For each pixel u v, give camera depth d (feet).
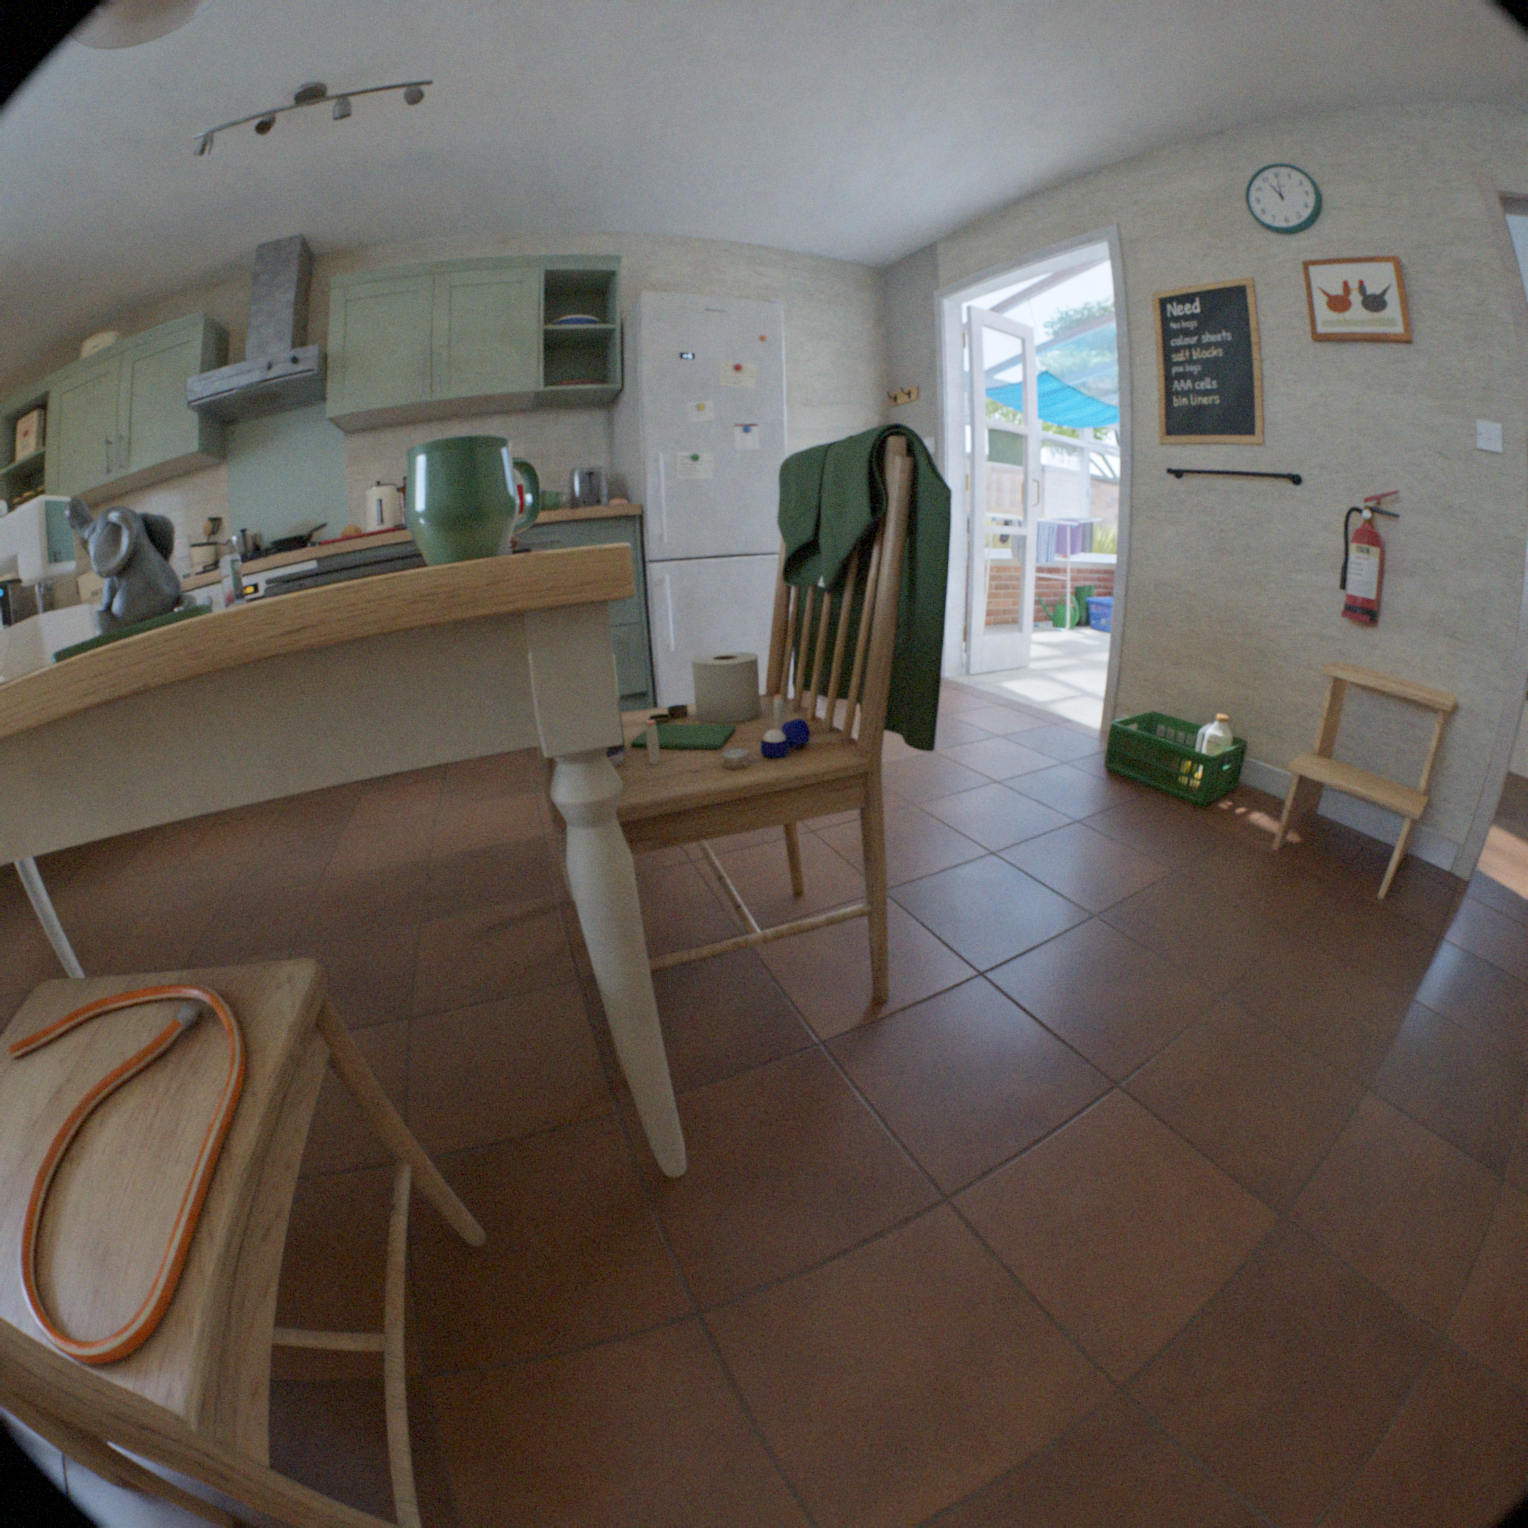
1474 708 3.364
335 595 1.061
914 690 2.658
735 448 7.351
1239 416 4.883
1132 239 5.089
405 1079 2.598
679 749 2.892
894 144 5.131
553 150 4.668
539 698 1.408
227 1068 0.918
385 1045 2.799
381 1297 1.461
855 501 2.524
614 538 7.326
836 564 2.767
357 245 5.425
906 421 9.957
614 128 4.464
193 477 5.510
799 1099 2.671
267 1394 0.411
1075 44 2.703
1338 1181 1.683
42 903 2.140
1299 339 3.932
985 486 9.610
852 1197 2.153
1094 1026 2.963
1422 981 2.648
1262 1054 2.530
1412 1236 1.239
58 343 2.992
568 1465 1.017
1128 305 5.565
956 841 5.044
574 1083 2.721
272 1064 0.969
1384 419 3.473
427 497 1.149
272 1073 0.948
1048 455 16.068
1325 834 4.669
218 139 1.916
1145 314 5.419
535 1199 2.068
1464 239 1.772
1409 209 2.106
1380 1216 1.418
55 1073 0.660
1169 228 4.603
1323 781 4.010
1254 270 3.996
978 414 9.084
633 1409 1.265
